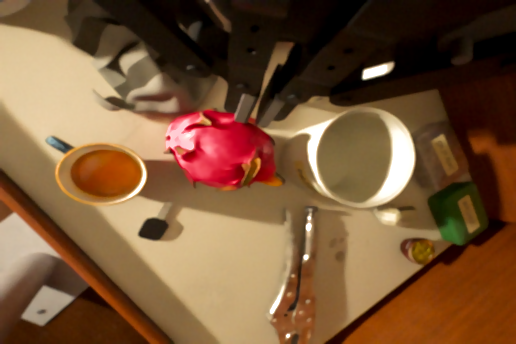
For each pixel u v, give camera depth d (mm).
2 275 778
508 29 74
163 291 312
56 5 254
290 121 356
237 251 343
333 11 68
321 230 389
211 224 327
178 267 317
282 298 354
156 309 311
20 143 252
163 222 301
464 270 471
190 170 254
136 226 296
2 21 240
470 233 467
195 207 318
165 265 311
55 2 253
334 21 71
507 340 346
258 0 59
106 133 278
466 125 452
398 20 59
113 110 265
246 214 343
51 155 262
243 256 346
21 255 956
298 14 70
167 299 315
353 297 422
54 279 1000
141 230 293
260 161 243
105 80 274
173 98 267
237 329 352
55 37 255
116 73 273
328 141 377
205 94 295
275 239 362
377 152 353
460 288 441
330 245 397
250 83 106
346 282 414
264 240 356
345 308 418
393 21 60
